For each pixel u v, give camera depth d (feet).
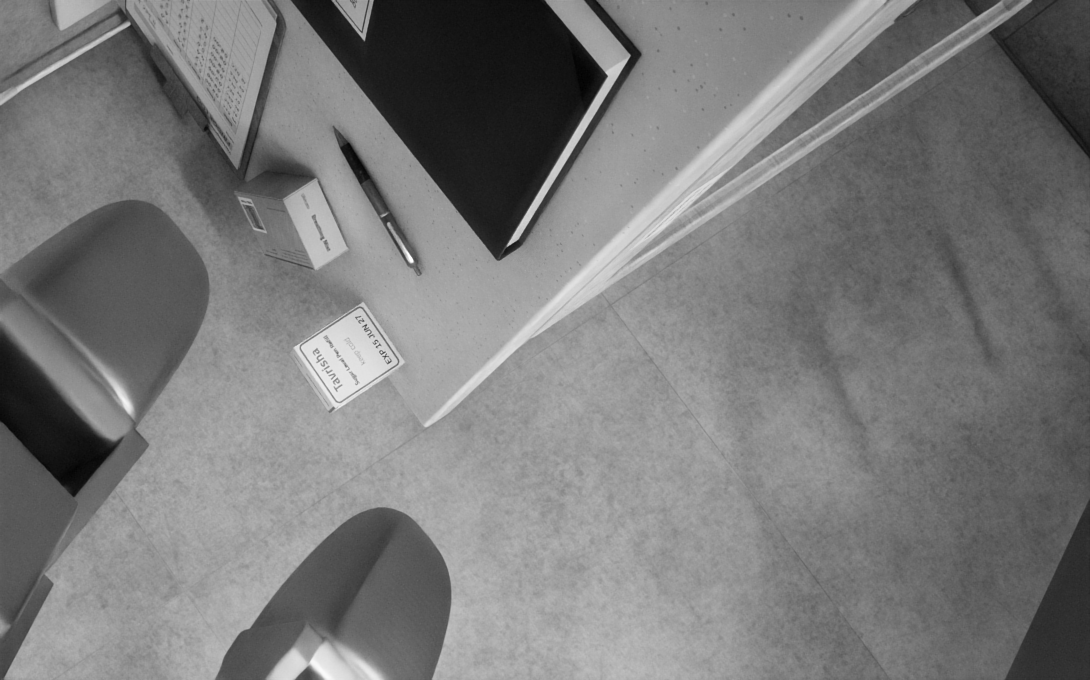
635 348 4.214
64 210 4.205
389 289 3.349
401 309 3.360
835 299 4.263
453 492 4.126
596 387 4.191
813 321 4.250
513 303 2.716
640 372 4.203
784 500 4.163
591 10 1.845
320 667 0.463
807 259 4.278
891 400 4.223
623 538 4.126
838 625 4.114
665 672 4.073
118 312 0.422
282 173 3.535
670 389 4.199
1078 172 4.357
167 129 4.256
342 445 4.133
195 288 0.460
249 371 4.155
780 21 1.543
